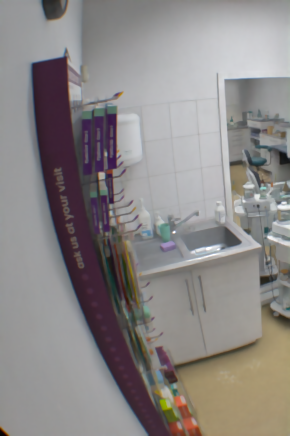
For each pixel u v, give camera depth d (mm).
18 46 358
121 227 745
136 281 735
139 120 1982
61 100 500
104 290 607
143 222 2154
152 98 2148
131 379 677
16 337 207
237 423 1566
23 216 345
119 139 1876
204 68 2265
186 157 2346
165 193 2330
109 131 561
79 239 565
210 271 1977
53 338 323
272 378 1963
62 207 538
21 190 355
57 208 534
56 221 537
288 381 1924
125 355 657
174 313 1924
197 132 2343
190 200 2430
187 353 2037
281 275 2506
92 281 591
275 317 2658
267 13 2376
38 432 147
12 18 309
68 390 286
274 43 2463
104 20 1857
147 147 2200
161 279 1837
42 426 161
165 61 2127
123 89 2040
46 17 563
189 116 2289
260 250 2073
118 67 1988
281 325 2547
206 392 1834
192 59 2210
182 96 2241
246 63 2399
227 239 2391
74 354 395
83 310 591
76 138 614
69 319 451
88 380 407
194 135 2338
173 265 1860
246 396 1802
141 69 2065
